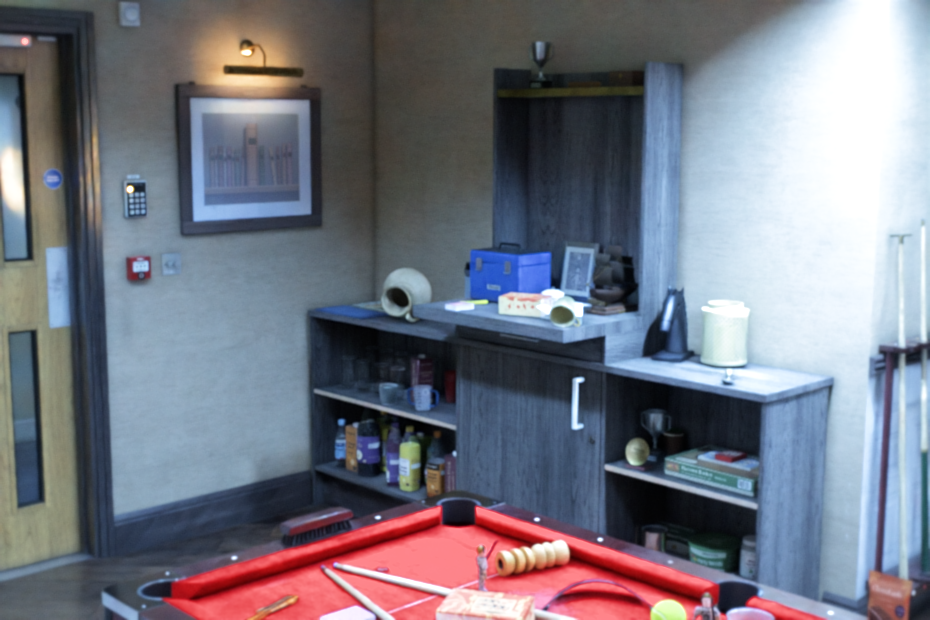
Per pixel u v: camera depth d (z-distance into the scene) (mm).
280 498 5478
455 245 5325
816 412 4014
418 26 5355
